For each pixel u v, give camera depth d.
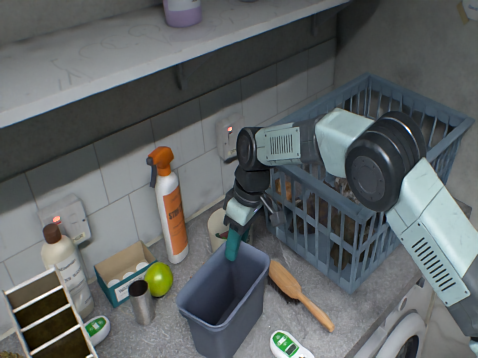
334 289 1.118
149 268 1.047
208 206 1.320
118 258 1.100
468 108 1.264
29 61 0.734
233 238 0.958
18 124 0.848
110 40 0.813
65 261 0.927
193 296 0.920
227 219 0.919
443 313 1.640
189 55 0.812
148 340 0.988
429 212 0.606
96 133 0.976
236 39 0.882
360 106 1.540
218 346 0.895
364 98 1.431
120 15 0.909
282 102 1.405
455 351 1.671
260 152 0.825
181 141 1.155
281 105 1.407
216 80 1.178
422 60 1.308
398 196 0.619
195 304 0.931
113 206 1.071
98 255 1.091
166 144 1.122
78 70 0.718
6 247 0.911
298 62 1.392
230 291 1.045
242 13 0.951
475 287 0.601
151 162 0.976
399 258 1.207
